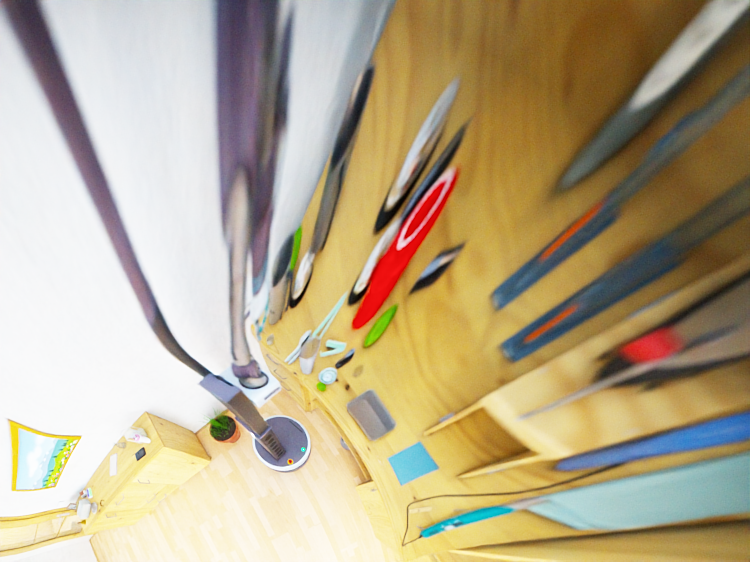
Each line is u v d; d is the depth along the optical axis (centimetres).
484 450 61.6
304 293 74.9
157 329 38.0
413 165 62.9
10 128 50.5
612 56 57.1
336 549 175.9
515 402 51.7
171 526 252.8
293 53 61.6
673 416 48.6
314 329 74.5
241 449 198.4
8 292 57.8
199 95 56.4
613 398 49.4
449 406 62.6
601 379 48.7
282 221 72.8
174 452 153.3
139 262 33.0
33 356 65.0
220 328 82.2
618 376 46.0
